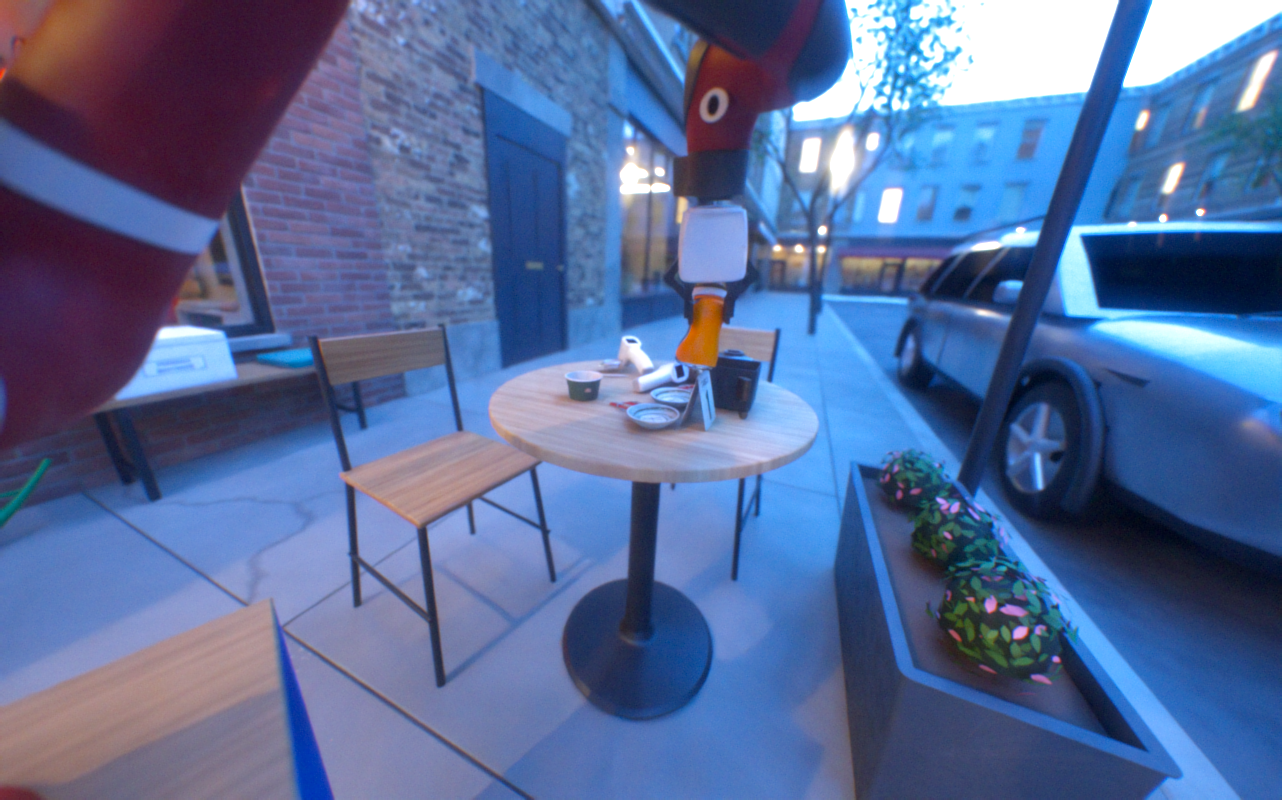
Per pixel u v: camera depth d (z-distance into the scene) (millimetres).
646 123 6184
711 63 429
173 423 1850
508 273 3757
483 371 3636
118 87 235
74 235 245
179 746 304
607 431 649
